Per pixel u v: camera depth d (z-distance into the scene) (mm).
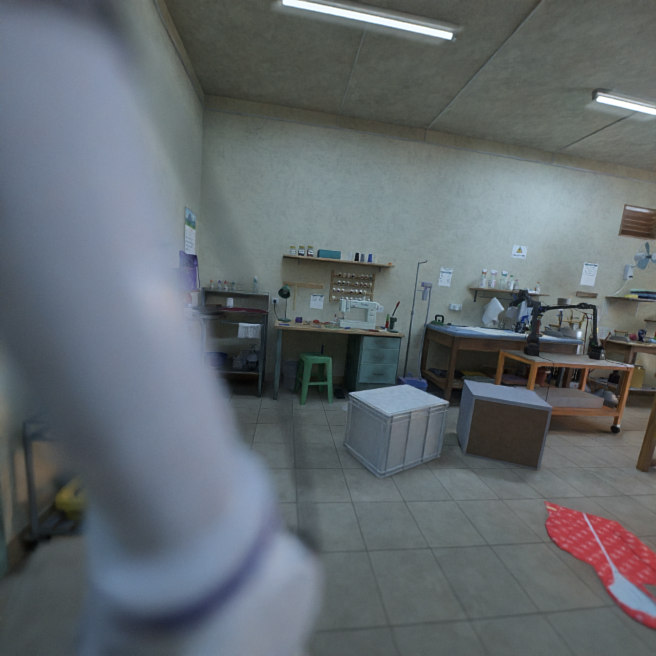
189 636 225
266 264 3265
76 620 445
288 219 3220
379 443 1793
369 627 984
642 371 3534
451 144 3304
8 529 1054
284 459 1922
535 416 1986
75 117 133
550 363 2563
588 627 1027
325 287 3382
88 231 143
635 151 3246
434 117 3009
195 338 211
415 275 3487
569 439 2557
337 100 2875
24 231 130
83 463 178
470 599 1104
